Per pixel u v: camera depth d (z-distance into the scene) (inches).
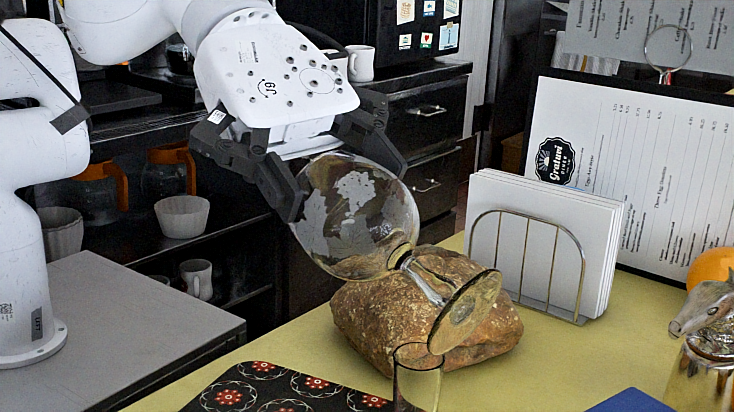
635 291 33.75
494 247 32.87
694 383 23.01
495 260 32.22
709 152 32.14
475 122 156.93
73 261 48.26
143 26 23.98
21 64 34.10
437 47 96.90
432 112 96.27
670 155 33.20
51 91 35.65
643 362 28.15
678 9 36.22
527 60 165.84
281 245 81.47
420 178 98.11
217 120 20.19
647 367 27.83
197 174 86.45
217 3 22.07
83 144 36.33
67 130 35.61
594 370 27.51
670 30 36.71
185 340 39.73
